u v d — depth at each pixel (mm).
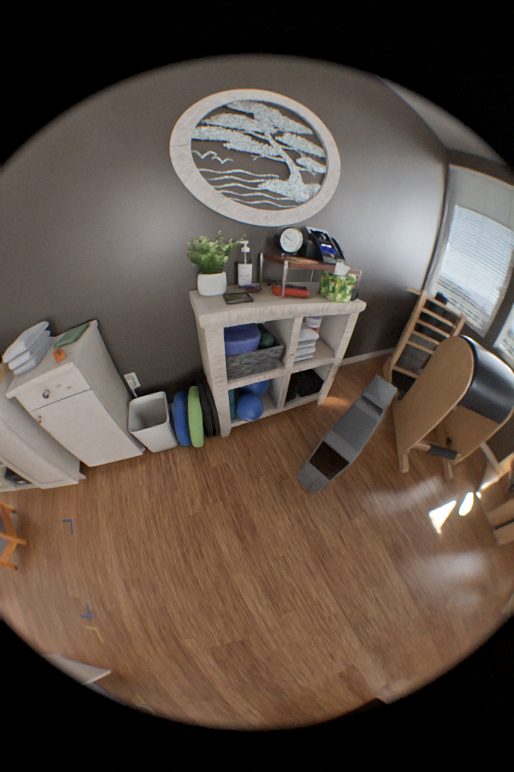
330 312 806
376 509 870
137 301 743
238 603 540
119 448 885
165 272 709
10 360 348
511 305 504
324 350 1133
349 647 272
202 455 1111
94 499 804
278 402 1181
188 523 823
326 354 1104
